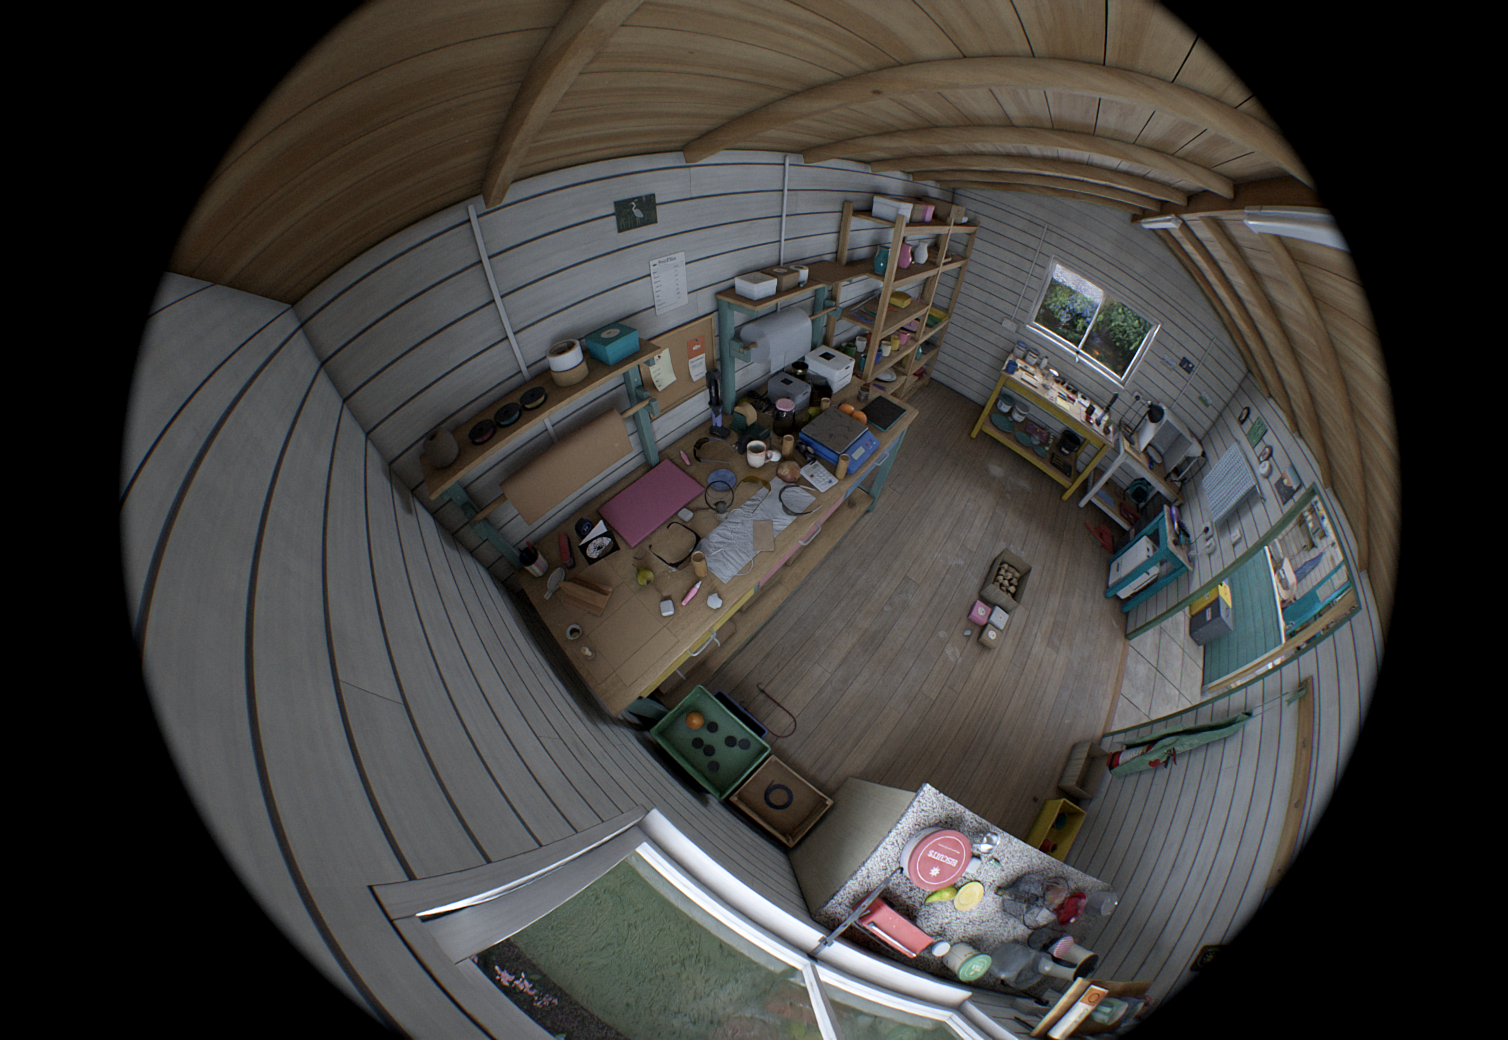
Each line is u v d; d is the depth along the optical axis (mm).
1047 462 2713
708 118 568
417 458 743
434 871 114
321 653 167
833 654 1949
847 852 825
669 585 1226
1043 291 2291
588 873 330
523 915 163
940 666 1886
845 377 1899
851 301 2116
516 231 628
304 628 157
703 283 1226
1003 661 1874
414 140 167
